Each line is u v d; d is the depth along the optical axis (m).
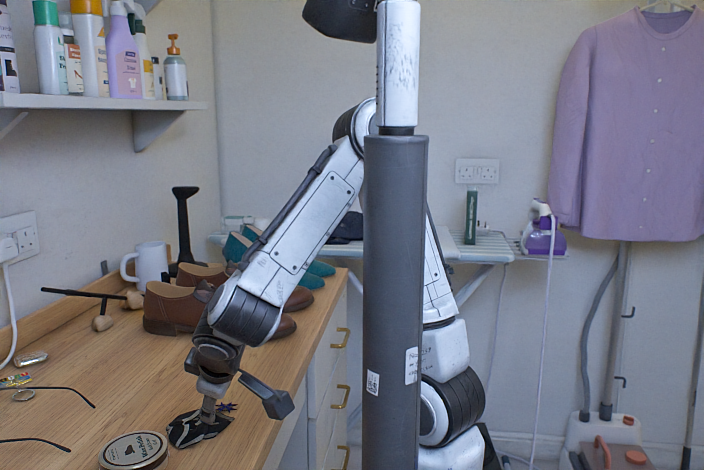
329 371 1.210
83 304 1.135
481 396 0.569
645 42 1.489
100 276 1.246
